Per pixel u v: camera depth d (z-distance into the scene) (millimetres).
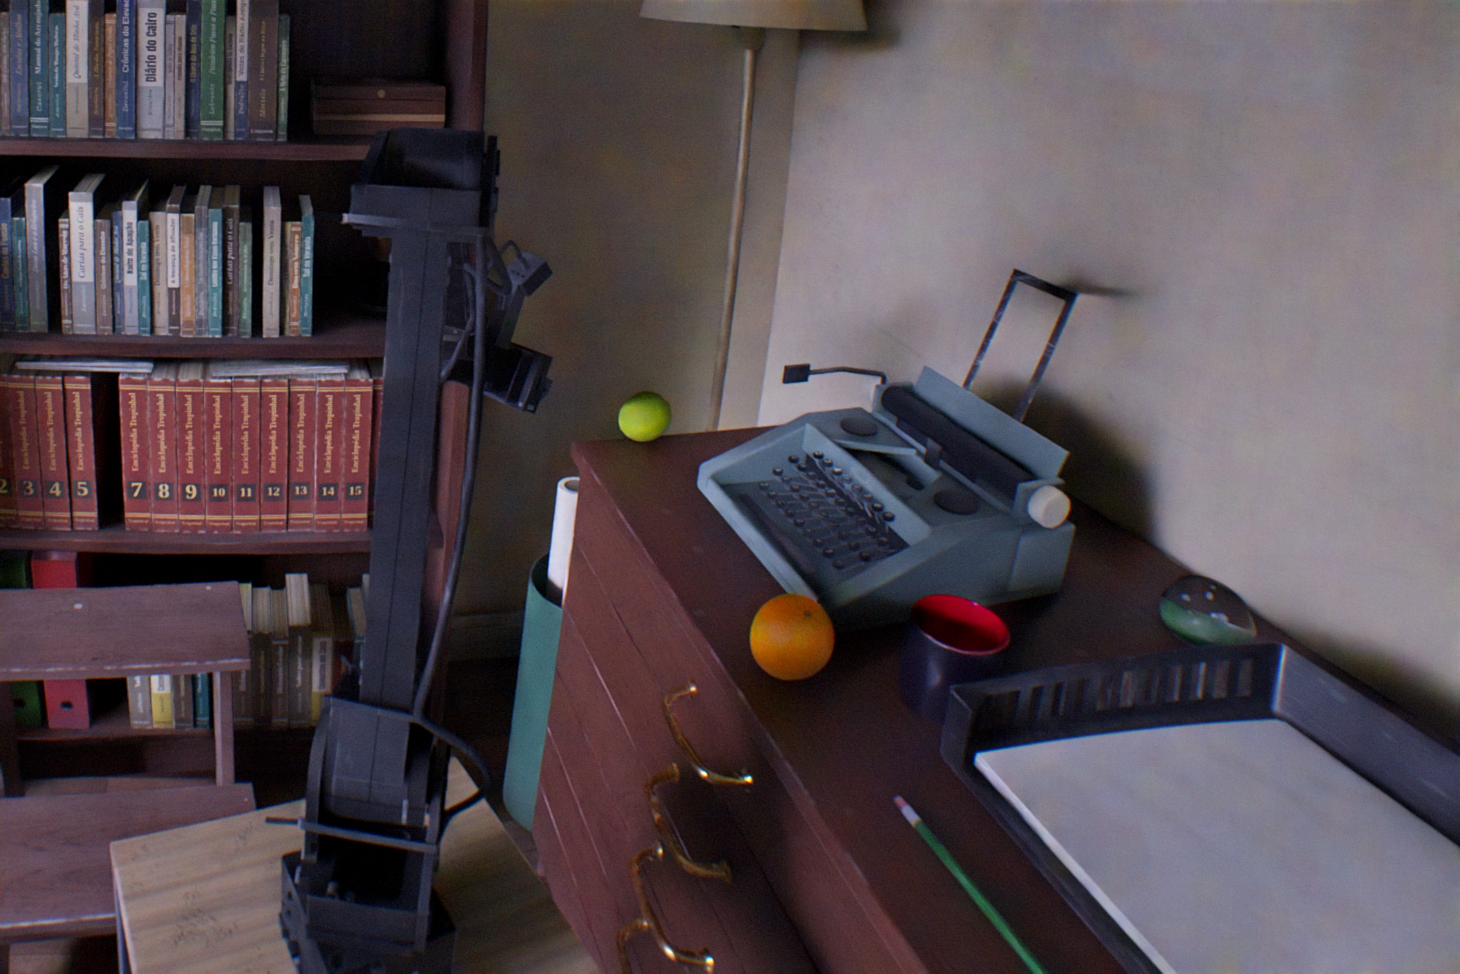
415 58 1713
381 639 550
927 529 835
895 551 892
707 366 1868
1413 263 704
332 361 1528
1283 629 791
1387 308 720
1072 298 907
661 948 774
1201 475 874
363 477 1500
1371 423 730
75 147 1369
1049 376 1108
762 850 694
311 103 1563
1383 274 723
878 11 1543
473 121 1415
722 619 856
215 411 1464
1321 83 774
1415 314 703
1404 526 710
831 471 993
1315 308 774
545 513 1872
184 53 1399
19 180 1535
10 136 1385
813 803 618
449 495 1483
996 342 1218
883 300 1501
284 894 560
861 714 705
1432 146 694
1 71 1378
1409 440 706
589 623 1165
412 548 553
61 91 1388
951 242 1335
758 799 711
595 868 1053
